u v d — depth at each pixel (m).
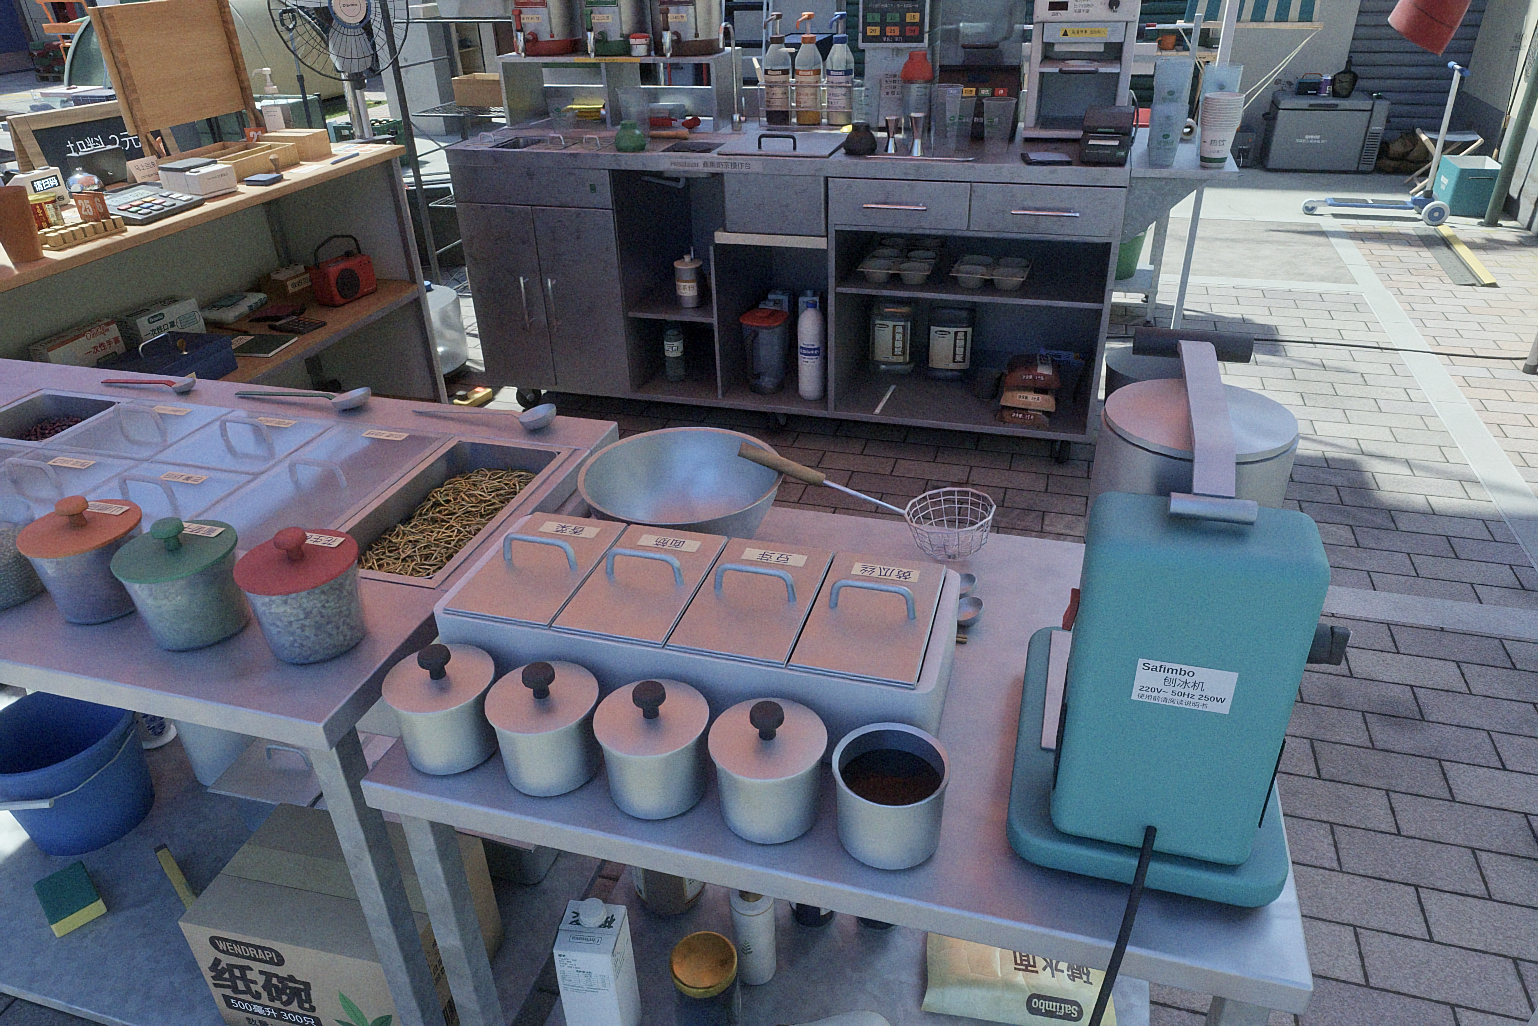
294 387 3.390
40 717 1.633
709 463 1.260
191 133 4.635
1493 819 1.841
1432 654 2.247
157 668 0.938
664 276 3.415
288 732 0.882
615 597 0.938
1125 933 0.695
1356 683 2.171
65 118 3.662
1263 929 0.735
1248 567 0.613
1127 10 2.660
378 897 1.006
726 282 3.135
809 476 1.144
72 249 2.074
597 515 1.112
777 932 1.398
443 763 0.881
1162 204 2.636
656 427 3.374
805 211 2.831
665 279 3.427
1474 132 5.634
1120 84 2.769
